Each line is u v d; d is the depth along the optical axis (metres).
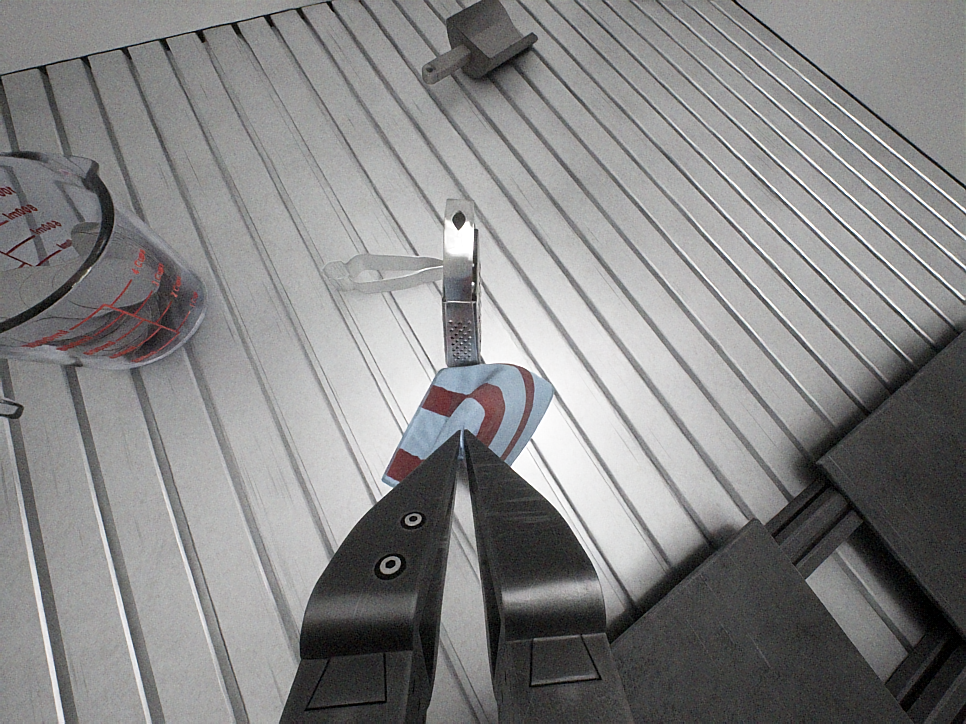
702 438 0.308
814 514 0.265
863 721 0.217
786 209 0.414
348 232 0.366
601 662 0.052
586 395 0.313
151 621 0.233
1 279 0.233
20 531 0.244
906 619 0.272
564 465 0.291
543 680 0.050
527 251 0.362
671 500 0.288
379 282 0.312
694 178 0.419
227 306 0.317
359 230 0.354
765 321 0.357
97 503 0.255
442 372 0.305
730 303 0.361
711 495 0.292
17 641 0.224
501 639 0.059
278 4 0.454
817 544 0.258
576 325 0.337
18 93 0.378
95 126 0.371
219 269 0.339
